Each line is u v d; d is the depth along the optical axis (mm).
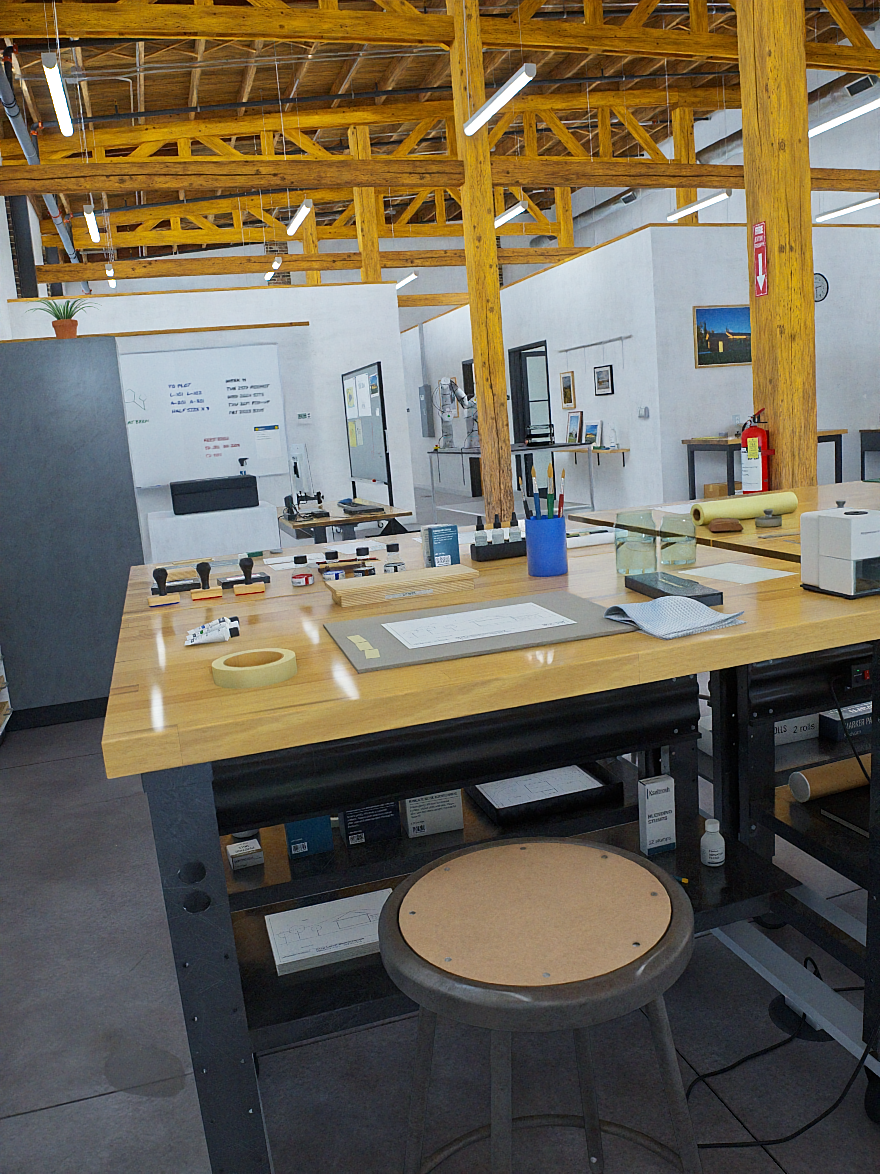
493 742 1893
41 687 4308
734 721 2254
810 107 11772
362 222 12116
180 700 1127
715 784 2255
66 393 4153
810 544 1431
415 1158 1162
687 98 13312
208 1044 1115
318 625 1497
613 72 12860
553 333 11249
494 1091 918
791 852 2566
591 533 2189
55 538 4231
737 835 2307
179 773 1043
